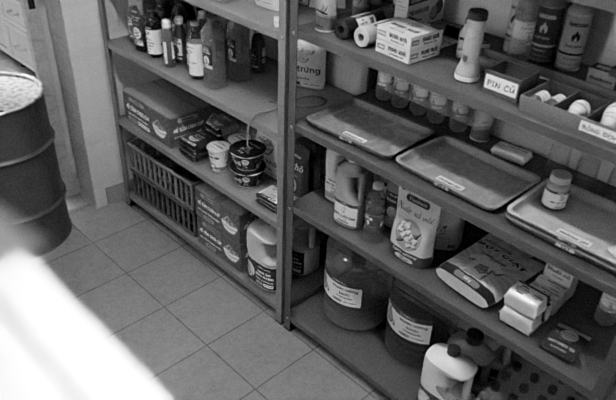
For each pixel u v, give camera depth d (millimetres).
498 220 1756
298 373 2526
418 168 1960
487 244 2114
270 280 2744
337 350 2524
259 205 2577
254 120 2346
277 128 2301
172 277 2965
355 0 2055
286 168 2328
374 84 2438
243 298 2866
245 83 2611
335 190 2231
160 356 2572
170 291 2887
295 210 2364
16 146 2744
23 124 2730
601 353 1819
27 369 197
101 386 195
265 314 2789
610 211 1769
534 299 1809
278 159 2317
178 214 3118
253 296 2879
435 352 2184
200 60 2567
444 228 2132
